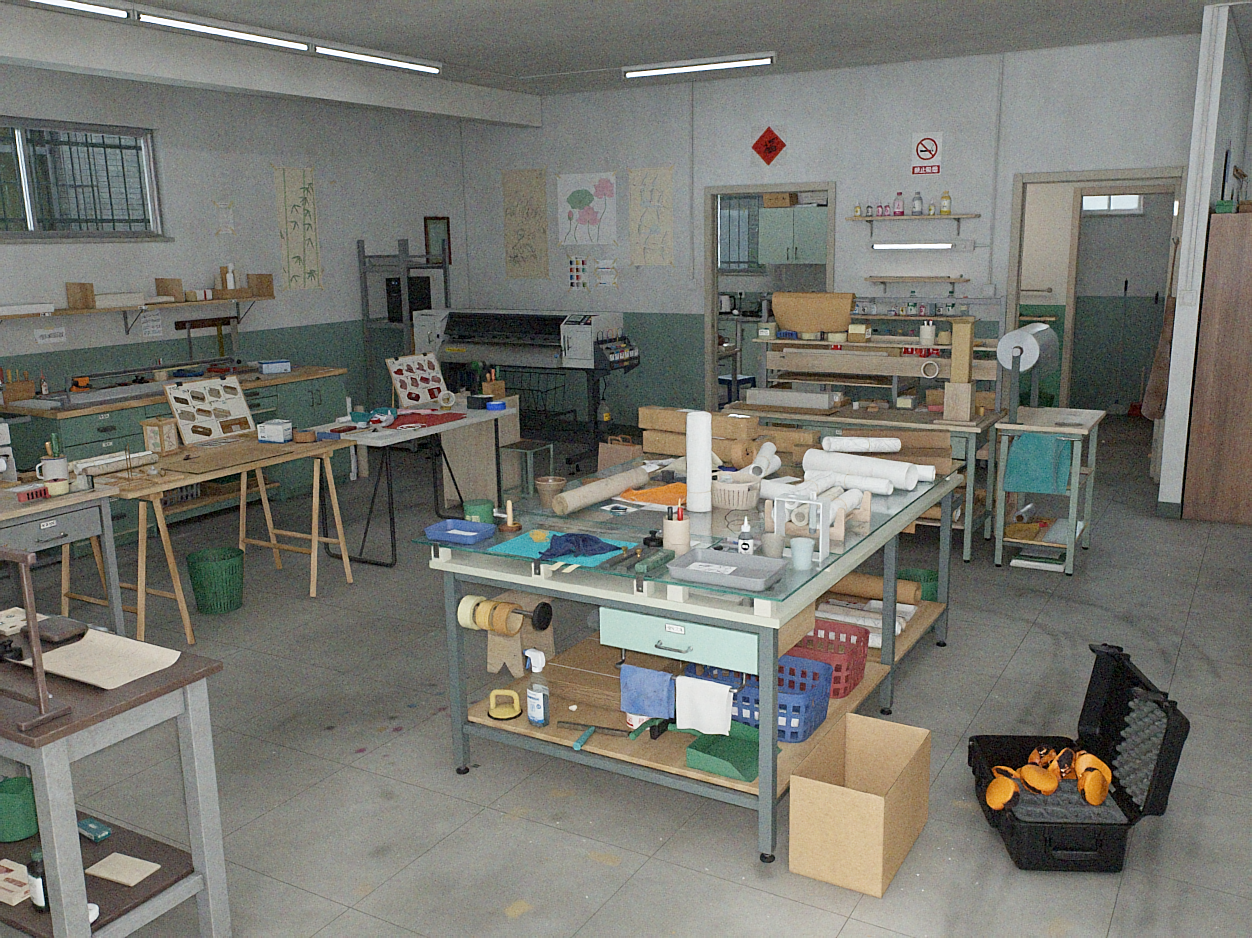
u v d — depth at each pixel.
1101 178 7.517
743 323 11.805
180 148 7.576
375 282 9.311
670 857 3.210
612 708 3.731
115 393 6.696
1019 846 3.097
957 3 5.962
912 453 4.478
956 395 5.866
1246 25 6.865
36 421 6.229
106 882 2.757
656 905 2.985
